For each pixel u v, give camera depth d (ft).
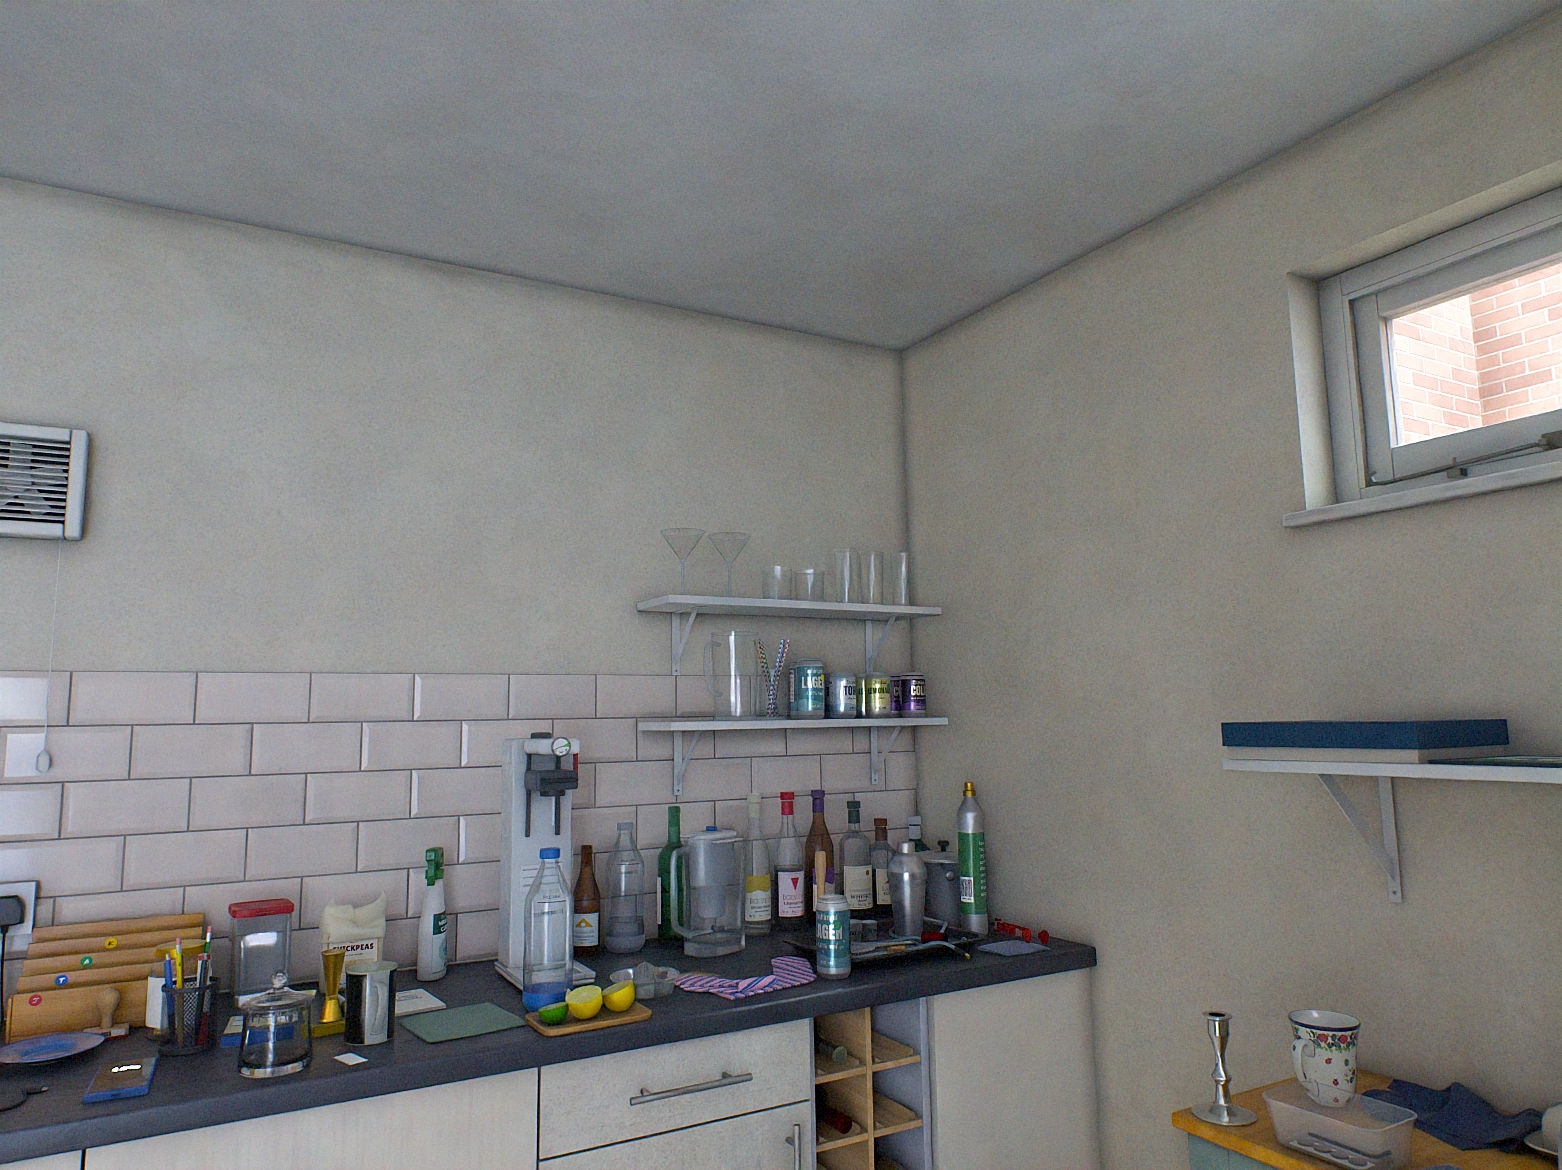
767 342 8.979
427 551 7.351
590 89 5.589
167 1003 5.234
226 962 6.422
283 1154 4.778
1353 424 6.157
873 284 8.169
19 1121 4.355
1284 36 5.241
